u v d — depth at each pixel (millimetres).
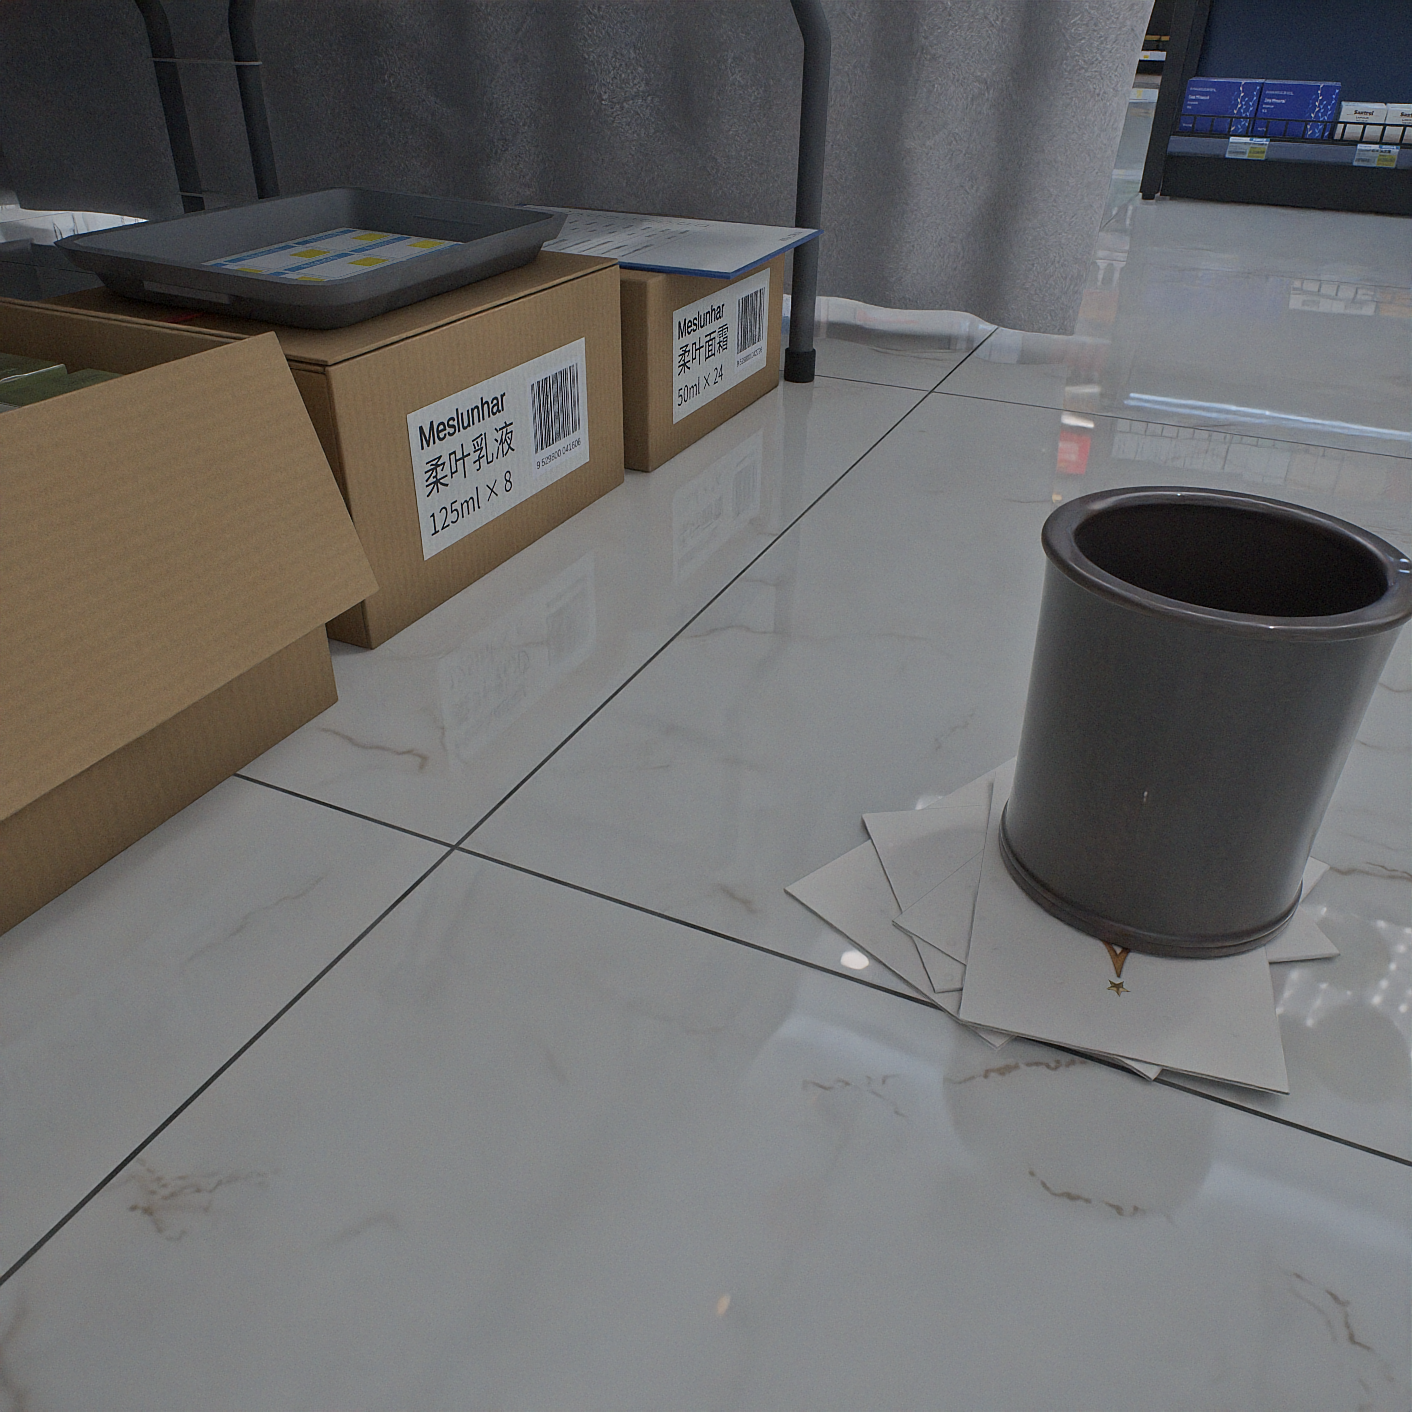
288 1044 423
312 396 603
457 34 1426
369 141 1544
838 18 1236
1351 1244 361
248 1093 404
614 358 855
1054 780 459
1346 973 463
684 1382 322
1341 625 380
